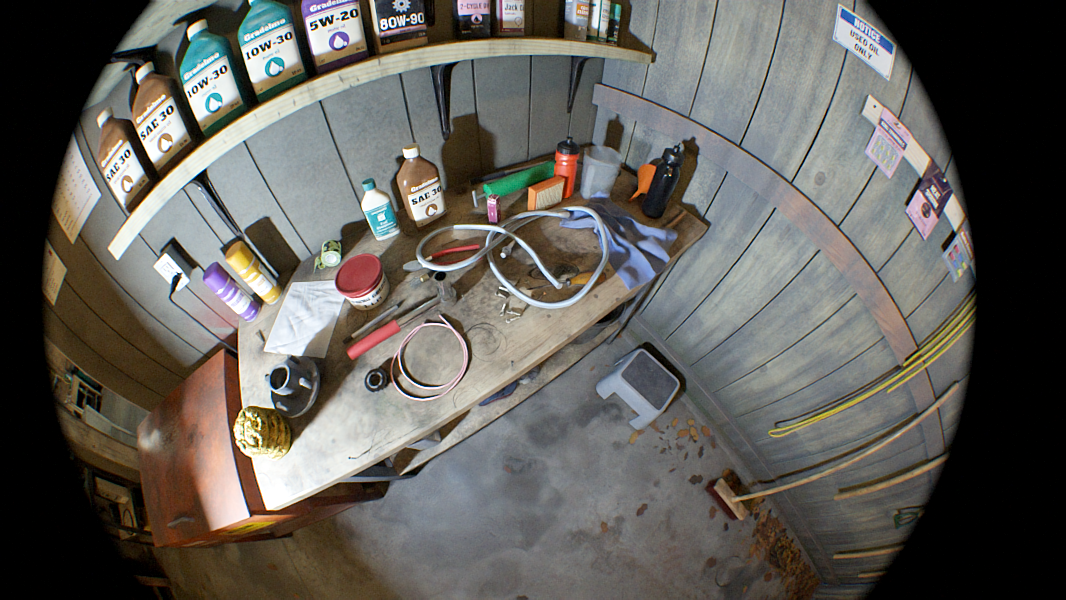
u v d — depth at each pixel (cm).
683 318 108.6
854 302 36.2
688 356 114.8
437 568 81.6
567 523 95.5
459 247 64.9
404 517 95.8
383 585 72.4
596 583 75.5
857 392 36.6
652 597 65.4
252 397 42.4
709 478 99.3
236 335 62.6
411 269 61.6
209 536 23.2
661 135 75.2
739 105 46.2
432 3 36.2
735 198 64.2
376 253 66.4
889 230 19.3
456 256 65.0
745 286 74.4
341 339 51.9
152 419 32.0
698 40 42.2
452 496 103.6
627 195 81.2
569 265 62.9
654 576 73.0
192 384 43.5
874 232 24.5
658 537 85.8
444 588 75.3
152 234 25.9
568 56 66.0
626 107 76.4
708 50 43.0
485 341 52.0
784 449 71.5
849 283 35.4
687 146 66.7
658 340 125.9
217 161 32.5
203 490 27.4
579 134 96.8
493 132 76.4
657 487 101.4
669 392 109.0
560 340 52.0
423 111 59.1
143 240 24.0
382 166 64.1
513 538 92.1
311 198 56.8
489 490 105.7
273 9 14.4
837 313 42.9
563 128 90.2
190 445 33.1
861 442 31.8
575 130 94.0
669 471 105.2
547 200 71.9
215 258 45.2
